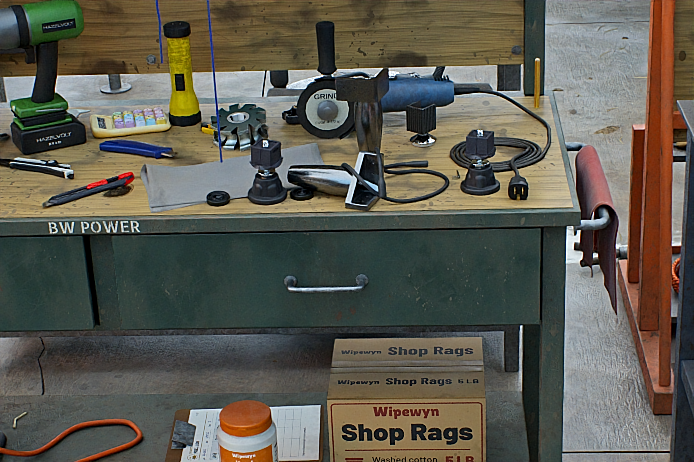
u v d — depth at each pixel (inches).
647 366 139.43
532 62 112.91
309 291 94.90
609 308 155.84
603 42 244.37
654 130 137.36
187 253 96.08
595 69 231.25
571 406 137.80
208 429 120.62
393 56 113.81
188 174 101.15
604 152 197.92
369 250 95.27
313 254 95.61
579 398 139.08
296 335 153.25
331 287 94.86
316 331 143.53
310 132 106.58
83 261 96.73
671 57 130.59
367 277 95.98
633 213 152.75
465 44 113.11
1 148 108.08
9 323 98.94
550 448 101.71
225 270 96.43
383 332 143.19
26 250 96.63
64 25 104.29
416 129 104.02
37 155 106.39
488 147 95.06
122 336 154.74
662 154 132.23
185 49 108.90
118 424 122.35
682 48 134.82
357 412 109.60
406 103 107.46
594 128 206.66
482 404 108.73
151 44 114.50
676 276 151.65
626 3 265.84
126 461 117.07
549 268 96.13
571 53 239.53
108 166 103.72
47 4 104.26
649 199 140.20
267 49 114.14
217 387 143.95
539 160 101.21
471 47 113.18
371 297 96.65
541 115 109.65
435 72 188.90
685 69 135.61
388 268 95.72
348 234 94.89
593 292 159.48
